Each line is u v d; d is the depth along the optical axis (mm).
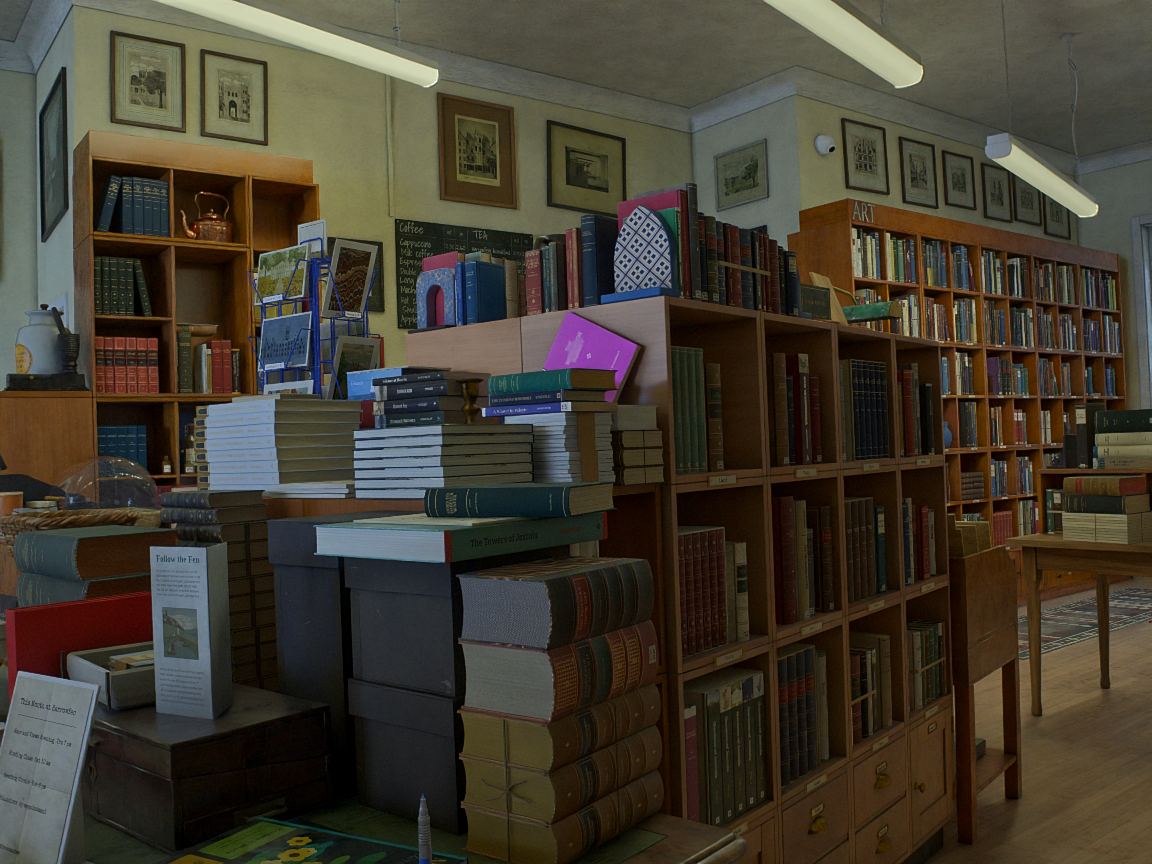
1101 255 7885
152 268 4889
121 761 1191
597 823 1101
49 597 1575
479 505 1222
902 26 5690
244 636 1637
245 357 4873
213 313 5092
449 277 2279
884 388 2665
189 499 1676
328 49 4299
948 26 5700
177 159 4658
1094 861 2764
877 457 2613
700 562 1979
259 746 1201
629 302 1924
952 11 5494
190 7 3821
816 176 6529
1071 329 7562
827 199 6587
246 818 1166
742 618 2072
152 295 4894
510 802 1080
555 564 1192
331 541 1225
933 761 2834
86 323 4477
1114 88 6786
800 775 2260
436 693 1182
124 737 1183
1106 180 8451
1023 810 3183
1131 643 5592
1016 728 3286
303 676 1358
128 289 4525
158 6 4953
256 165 4888
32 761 1059
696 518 2234
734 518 2172
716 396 2046
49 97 5147
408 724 1206
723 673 2119
